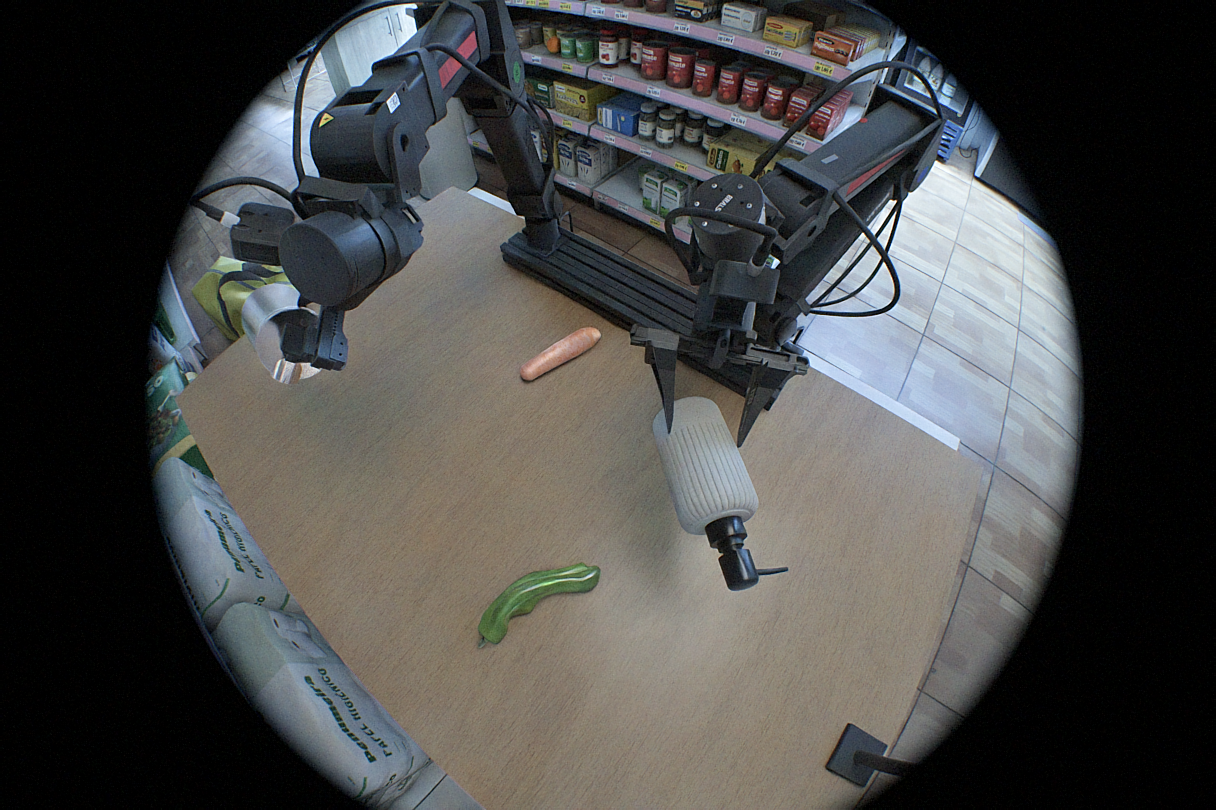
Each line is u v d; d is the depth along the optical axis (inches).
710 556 21.51
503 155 22.29
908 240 80.96
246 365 27.98
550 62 62.76
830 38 38.48
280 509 22.48
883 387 61.57
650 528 22.27
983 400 60.44
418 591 20.46
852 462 24.23
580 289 29.39
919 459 24.28
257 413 25.85
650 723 17.57
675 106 61.26
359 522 22.25
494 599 20.36
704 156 62.79
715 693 18.20
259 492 22.97
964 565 47.47
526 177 24.11
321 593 20.19
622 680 18.53
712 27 45.05
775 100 48.07
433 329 29.53
